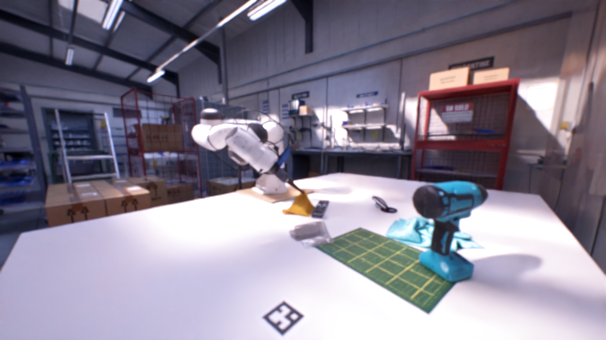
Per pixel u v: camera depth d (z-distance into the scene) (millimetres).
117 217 824
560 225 742
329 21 4324
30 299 392
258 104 5914
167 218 813
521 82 2620
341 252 555
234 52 6559
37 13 6213
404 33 3382
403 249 571
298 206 844
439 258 451
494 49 2739
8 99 2931
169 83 10250
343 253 550
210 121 1055
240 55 6383
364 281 442
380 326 334
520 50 2593
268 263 509
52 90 6480
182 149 2925
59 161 9581
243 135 717
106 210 1454
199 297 397
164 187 2147
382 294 404
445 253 448
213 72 7504
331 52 4264
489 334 320
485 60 2805
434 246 455
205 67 7825
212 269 485
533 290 415
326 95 4434
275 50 5419
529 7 2504
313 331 325
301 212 832
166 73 9149
